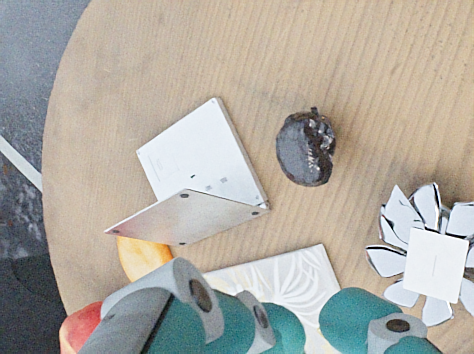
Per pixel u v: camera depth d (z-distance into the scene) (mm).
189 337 67
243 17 339
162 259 445
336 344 121
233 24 345
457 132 272
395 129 295
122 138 450
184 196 324
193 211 353
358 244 331
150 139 427
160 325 65
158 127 418
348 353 117
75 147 500
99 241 517
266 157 359
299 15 313
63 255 574
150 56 402
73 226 542
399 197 273
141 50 407
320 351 375
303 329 113
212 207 349
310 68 319
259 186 366
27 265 1514
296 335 110
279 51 329
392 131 297
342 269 344
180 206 342
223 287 411
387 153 302
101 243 516
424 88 278
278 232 370
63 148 514
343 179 326
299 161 295
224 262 412
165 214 355
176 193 320
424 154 288
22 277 1434
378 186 312
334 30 301
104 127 462
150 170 428
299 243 361
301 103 330
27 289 1349
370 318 114
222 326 82
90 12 434
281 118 342
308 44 315
